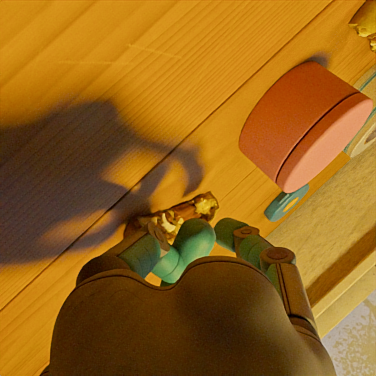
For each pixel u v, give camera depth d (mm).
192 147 238
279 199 544
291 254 199
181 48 160
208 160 272
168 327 103
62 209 189
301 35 226
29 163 149
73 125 150
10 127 129
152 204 261
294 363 99
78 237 226
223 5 158
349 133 276
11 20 103
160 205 273
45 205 177
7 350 278
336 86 243
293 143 240
